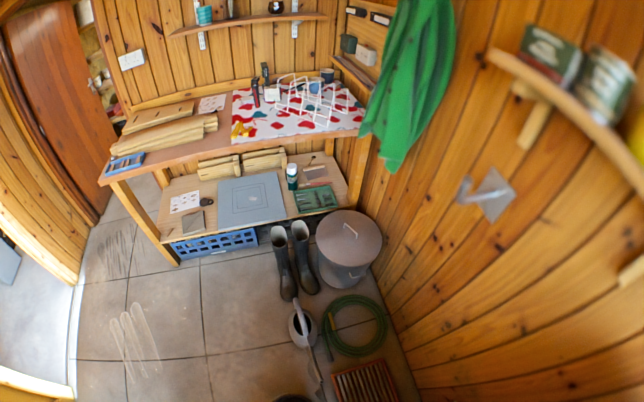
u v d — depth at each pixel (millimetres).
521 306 482
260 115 1044
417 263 999
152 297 1322
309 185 1570
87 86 1304
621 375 158
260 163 1602
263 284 1458
